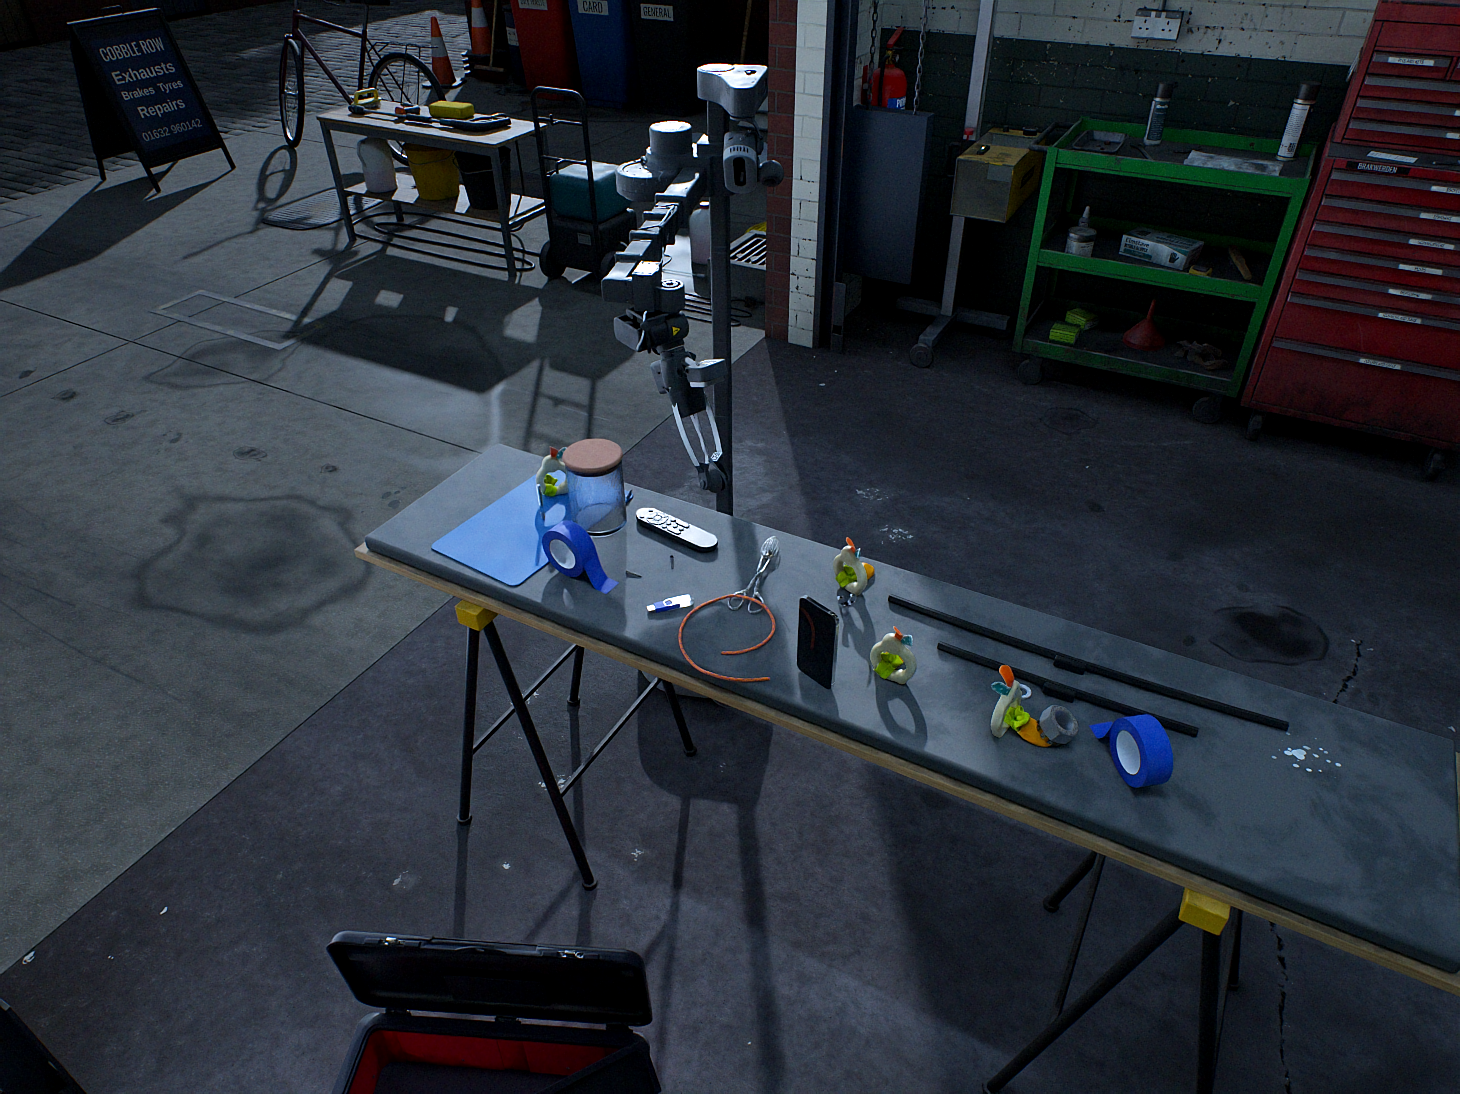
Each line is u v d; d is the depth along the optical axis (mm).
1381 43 2784
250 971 1904
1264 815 1269
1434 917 1151
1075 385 3783
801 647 1459
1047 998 1843
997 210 3548
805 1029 1802
